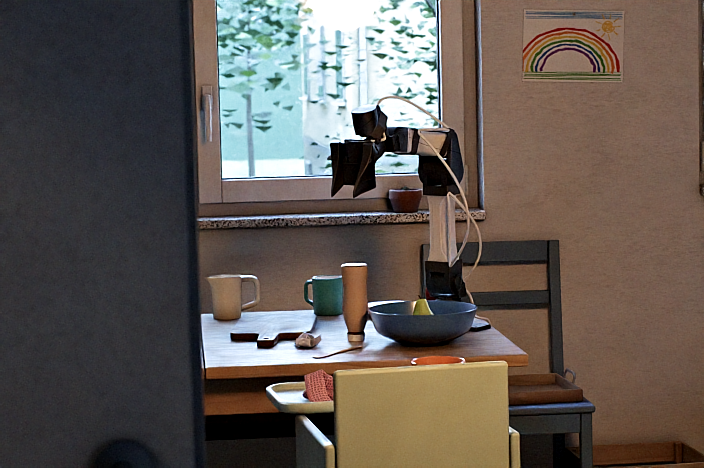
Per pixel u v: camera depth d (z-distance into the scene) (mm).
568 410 4708
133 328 1366
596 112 5137
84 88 1343
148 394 1373
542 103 5119
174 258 1368
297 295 5098
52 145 1342
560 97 5123
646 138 5160
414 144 3979
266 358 3803
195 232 1396
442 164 4109
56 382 1358
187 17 1380
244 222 5028
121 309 1363
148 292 1366
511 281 5158
